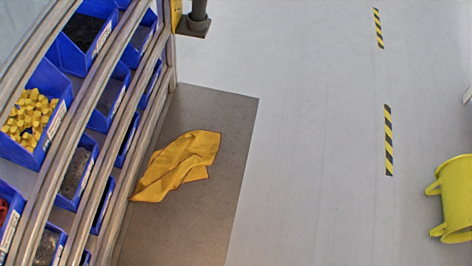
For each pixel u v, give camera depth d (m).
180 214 0.997
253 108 1.215
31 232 0.445
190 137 1.126
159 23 0.980
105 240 0.815
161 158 1.072
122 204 0.889
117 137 0.770
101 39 0.631
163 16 0.969
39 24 0.398
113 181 0.859
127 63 0.882
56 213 0.673
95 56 0.631
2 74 0.348
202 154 1.098
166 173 1.040
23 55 0.365
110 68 0.641
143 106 1.035
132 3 0.720
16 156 0.484
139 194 0.993
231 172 1.082
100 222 0.828
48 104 0.554
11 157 0.490
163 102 1.223
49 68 0.514
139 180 1.023
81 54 0.565
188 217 0.994
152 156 1.071
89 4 0.650
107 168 0.730
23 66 0.363
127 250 0.923
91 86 0.593
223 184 1.058
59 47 0.559
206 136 1.139
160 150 1.088
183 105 1.198
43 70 0.522
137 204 1.000
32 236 0.444
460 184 1.552
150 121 1.011
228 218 1.003
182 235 0.964
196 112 1.188
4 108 0.344
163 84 1.085
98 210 0.849
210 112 1.192
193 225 0.983
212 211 1.010
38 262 0.587
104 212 0.852
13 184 0.494
